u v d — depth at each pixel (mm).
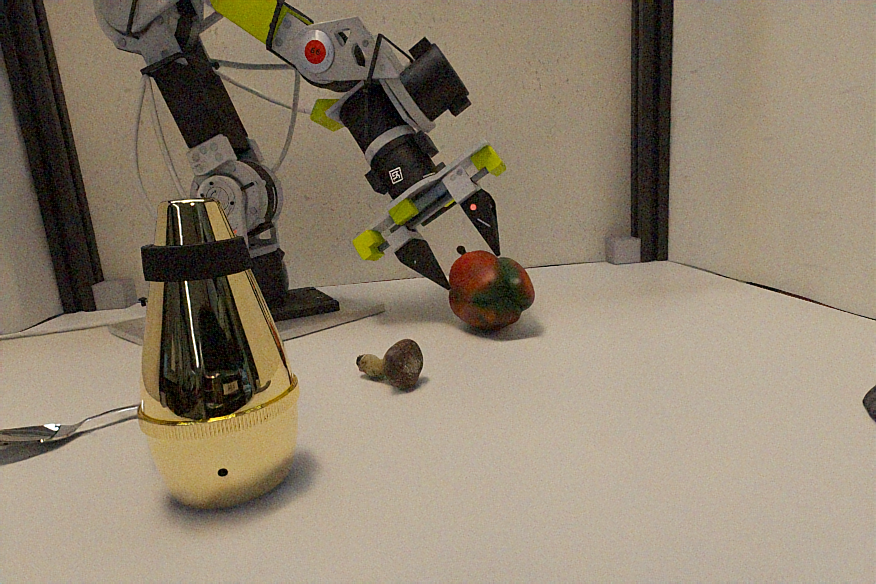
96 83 759
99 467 322
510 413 350
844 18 495
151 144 782
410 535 239
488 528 239
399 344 402
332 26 515
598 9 794
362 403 383
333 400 392
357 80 576
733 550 217
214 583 220
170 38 556
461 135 810
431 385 406
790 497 247
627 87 822
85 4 740
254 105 777
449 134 809
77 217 752
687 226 778
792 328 476
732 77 651
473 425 337
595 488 263
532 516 245
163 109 774
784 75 575
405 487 276
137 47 564
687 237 781
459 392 389
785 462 274
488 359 453
